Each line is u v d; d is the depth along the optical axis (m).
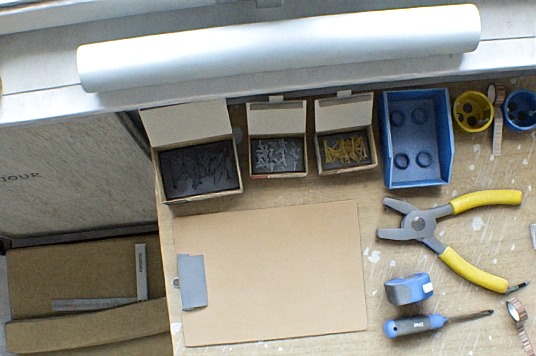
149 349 1.621
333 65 0.786
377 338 0.953
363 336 0.953
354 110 0.886
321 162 0.950
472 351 0.951
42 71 0.789
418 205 0.960
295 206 0.959
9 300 1.635
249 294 0.954
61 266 1.631
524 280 0.954
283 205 0.962
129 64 0.722
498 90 0.922
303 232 0.957
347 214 0.958
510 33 0.786
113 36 0.790
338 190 0.962
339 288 0.953
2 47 0.791
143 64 0.723
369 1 0.789
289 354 0.953
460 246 0.957
